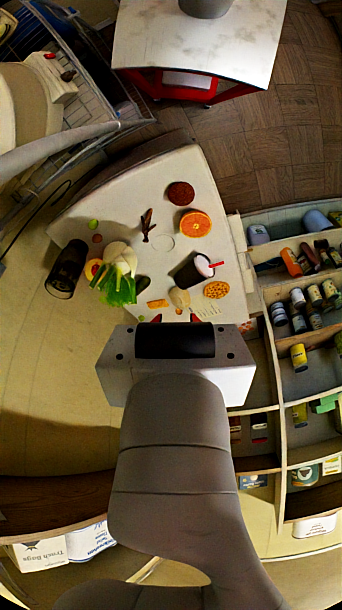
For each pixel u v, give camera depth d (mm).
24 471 222
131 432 84
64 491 224
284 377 886
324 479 433
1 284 346
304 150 790
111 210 390
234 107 651
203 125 781
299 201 1149
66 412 441
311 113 541
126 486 53
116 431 602
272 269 1223
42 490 189
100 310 734
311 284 838
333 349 817
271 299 973
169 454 67
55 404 417
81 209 378
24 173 241
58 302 538
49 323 487
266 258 1141
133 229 439
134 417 92
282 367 922
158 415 88
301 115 581
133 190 351
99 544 145
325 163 816
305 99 472
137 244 480
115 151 916
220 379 139
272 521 395
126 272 461
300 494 418
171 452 68
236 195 1200
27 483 187
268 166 965
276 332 1048
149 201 376
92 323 673
